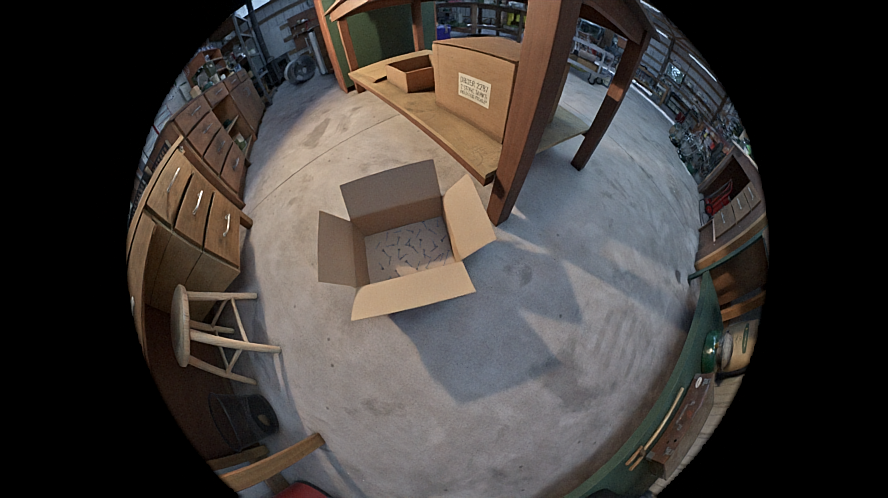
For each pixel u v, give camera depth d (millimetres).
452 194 611
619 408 441
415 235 737
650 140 1153
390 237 736
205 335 254
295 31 1609
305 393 514
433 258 703
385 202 622
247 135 1112
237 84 694
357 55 1027
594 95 1393
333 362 573
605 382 504
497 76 400
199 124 306
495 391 539
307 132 1098
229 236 529
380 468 406
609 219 765
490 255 711
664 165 1006
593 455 362
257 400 453
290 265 710
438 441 470
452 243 663
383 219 681
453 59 447
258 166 1023
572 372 541
